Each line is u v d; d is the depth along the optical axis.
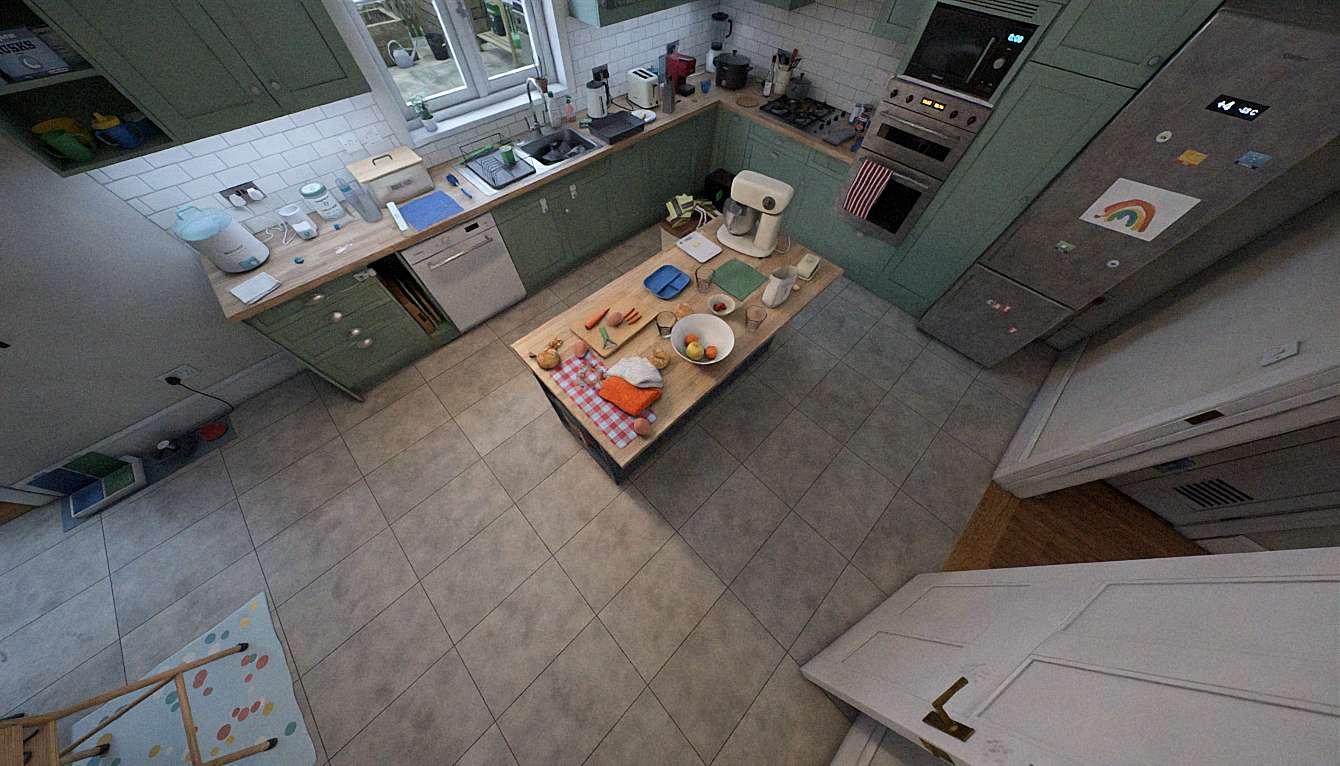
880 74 2.597
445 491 2.173
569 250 2.934
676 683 1.718
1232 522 1.906
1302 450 1.590
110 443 2.129
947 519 2.129
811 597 1.911
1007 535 2.087
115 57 1.260
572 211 2.723
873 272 2.931
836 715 1.665
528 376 2.609
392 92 2.143
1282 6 1.332
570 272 3.181
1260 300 1.565
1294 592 0.725
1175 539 2.088
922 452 2.346
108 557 1.963
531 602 1.881
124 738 1.591
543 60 2.581
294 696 1.672
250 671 1.717
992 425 2.455
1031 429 2.294
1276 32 1.258
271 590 1.893
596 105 2.653
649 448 2.178
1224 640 0.719
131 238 1.726
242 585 1.903
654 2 2.407
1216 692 0.641
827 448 2.351
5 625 1.799
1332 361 1.120
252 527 2.053
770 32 2.948
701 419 2.448
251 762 1.558
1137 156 1.622
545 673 1.730
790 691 1.708
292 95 1.587
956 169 2.167
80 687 1.680
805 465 2.289
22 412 1.831
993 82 1.856
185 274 1.923
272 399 2.483
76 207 1.572
